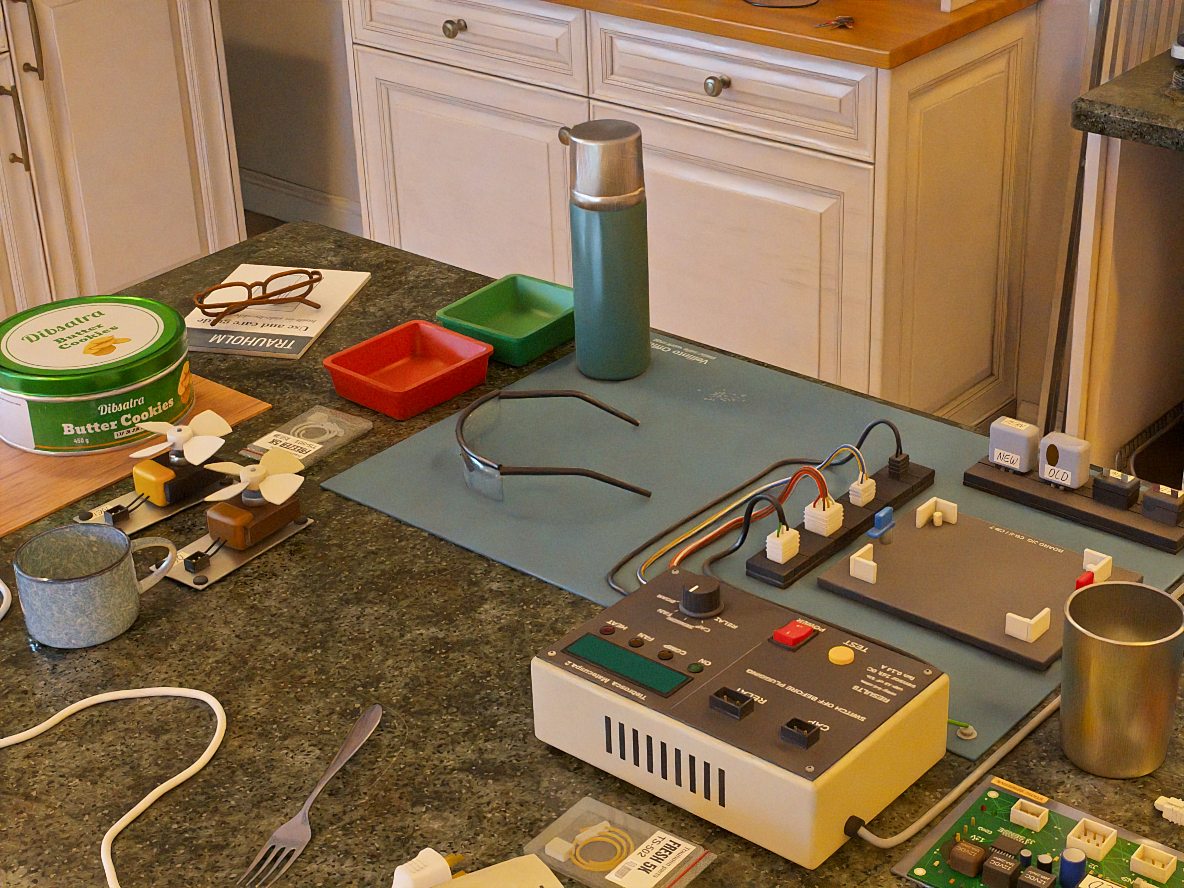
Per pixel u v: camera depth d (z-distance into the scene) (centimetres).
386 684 153.6
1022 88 342.9
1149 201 282.5
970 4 325.4
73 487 182.4
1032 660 151.0
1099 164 271.7
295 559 170.4
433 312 214.1
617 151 186.9
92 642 159.0
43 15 377.8
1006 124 343.7
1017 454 174.1
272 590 166.1
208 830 138.9
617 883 130.9
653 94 341.6
